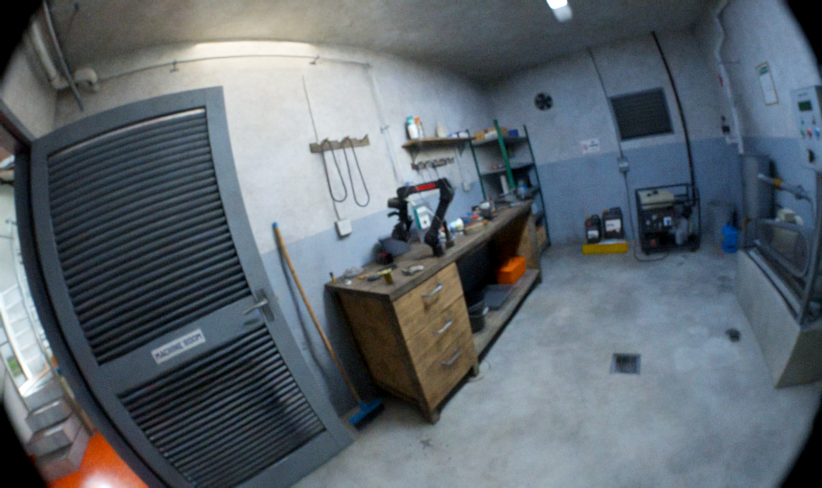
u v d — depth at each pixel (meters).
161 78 0.799
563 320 1.873
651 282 1.774
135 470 0.392
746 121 0.897
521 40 2.127
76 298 0.405
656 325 1.297
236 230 0.968
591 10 1.429
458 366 1.435
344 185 1.604
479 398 1.411
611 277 2.171
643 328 1.347
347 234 1.684
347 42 1.670
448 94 2.652
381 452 1.158
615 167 2.661
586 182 3.000
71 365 0.328
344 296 1.467
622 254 2.515
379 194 1.893
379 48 1.907
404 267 1.427
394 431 1.307
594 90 2.485
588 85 2.511
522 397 1.298
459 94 2.822
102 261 0.527
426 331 1.259
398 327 1.156
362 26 1.507
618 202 2.768
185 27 0.751
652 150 2.239
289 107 1.403
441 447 1.119
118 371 0.496
